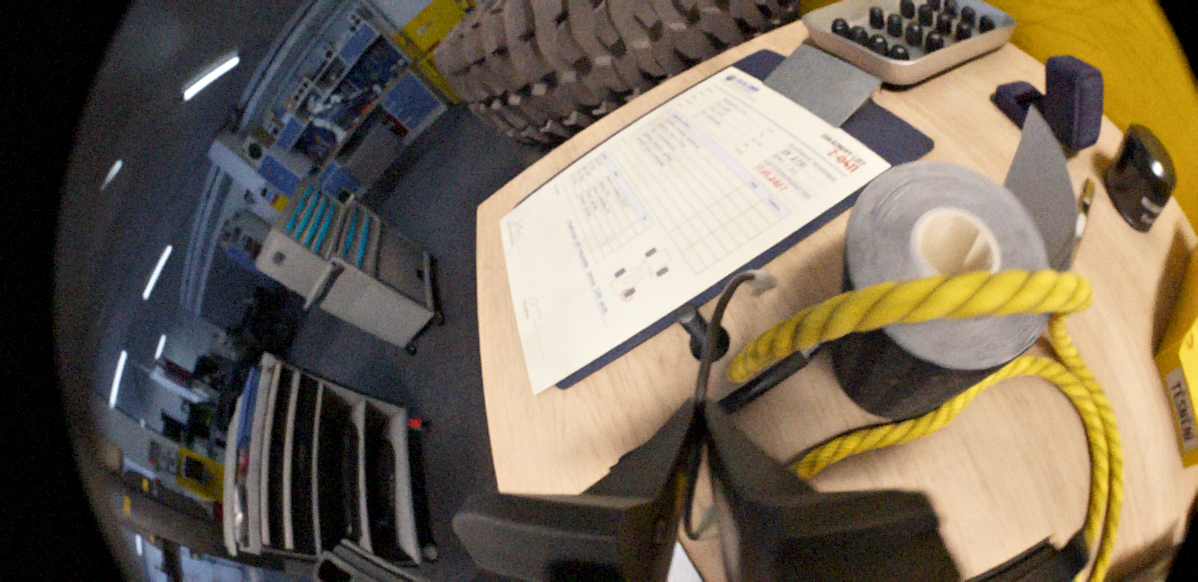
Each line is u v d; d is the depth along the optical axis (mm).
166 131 985
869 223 95
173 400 3050
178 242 2745
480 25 341
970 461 116
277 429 801
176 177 1727
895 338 79
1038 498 84
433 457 1452
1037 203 90
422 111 4204
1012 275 53
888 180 97
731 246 227
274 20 1968
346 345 2491
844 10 259
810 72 255
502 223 359
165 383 1923
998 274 56
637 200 284
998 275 56
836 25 248
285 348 4016
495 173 2393
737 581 63
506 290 311
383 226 1830
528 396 248
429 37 3809
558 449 218
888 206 94
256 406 752
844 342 125
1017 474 97
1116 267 88
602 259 271
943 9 218
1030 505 85
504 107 451
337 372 2392
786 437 167
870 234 93
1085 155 117
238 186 3629
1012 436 107
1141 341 63
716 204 248
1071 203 61
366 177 3334
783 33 325
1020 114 149
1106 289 92
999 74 181
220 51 1234
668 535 76
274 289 5578
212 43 983
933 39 193
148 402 2156
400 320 1698
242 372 3039
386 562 52
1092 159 112
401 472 1285
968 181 83
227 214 3792
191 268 3781
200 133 1900
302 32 2613
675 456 81
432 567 1171
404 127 4413
